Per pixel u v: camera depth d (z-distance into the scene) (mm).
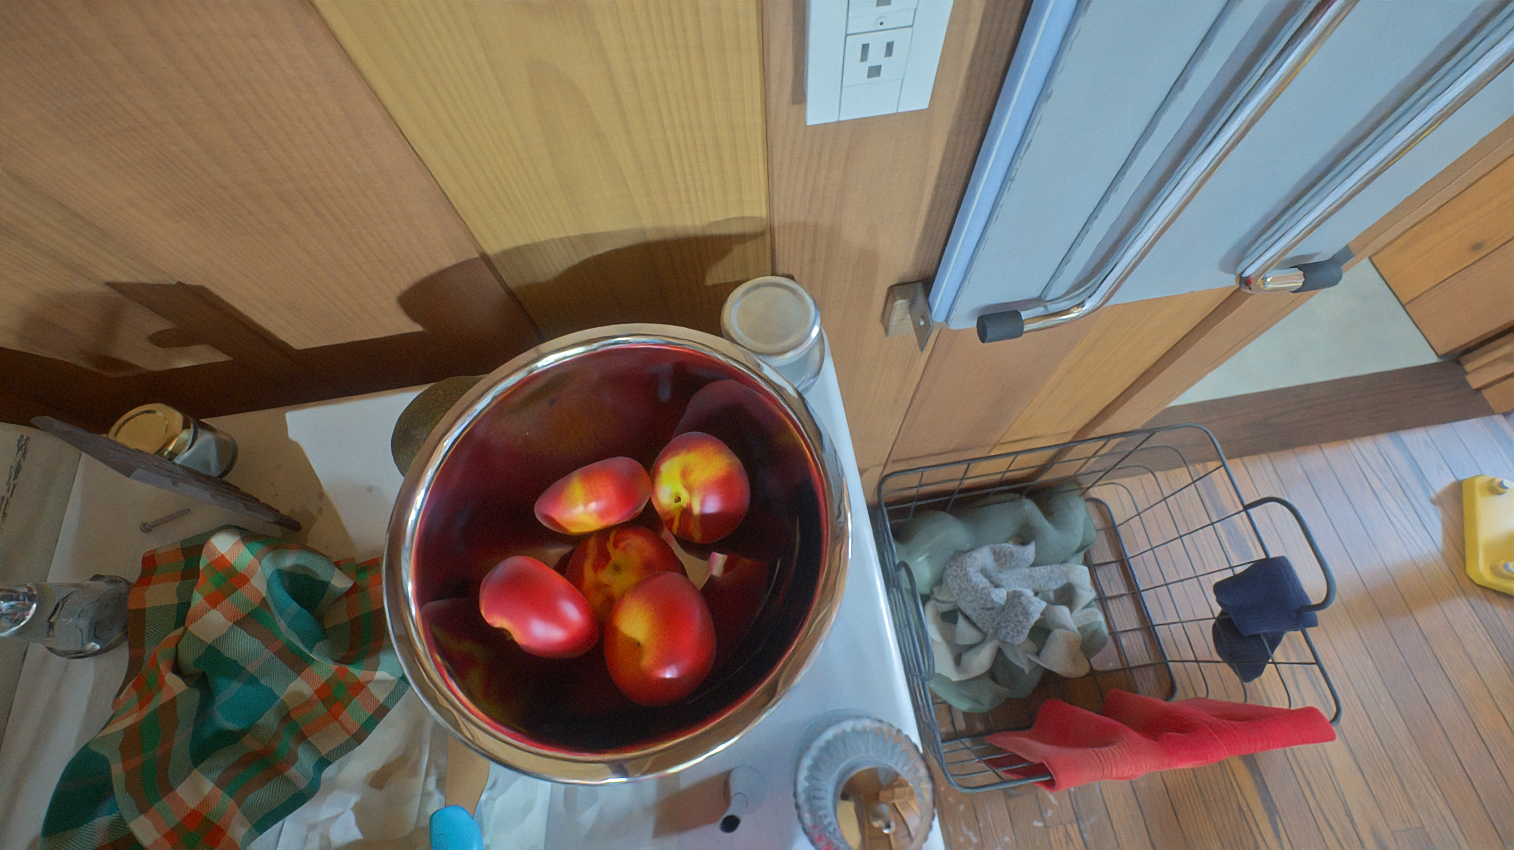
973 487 1314
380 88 330
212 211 384
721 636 382
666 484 393
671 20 323
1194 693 1211
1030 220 426
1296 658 1230
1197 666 1228
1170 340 796
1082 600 1188
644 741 297
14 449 427
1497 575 1245
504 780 373
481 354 571
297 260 431
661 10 317
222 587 394
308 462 454
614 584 375
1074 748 969
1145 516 1342
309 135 348
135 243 397
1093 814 1140
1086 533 1309
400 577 322
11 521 416
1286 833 1124
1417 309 1477
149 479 333
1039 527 1229
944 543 1218
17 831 372
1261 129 382
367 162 370
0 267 398
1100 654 1241
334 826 366
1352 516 1330
